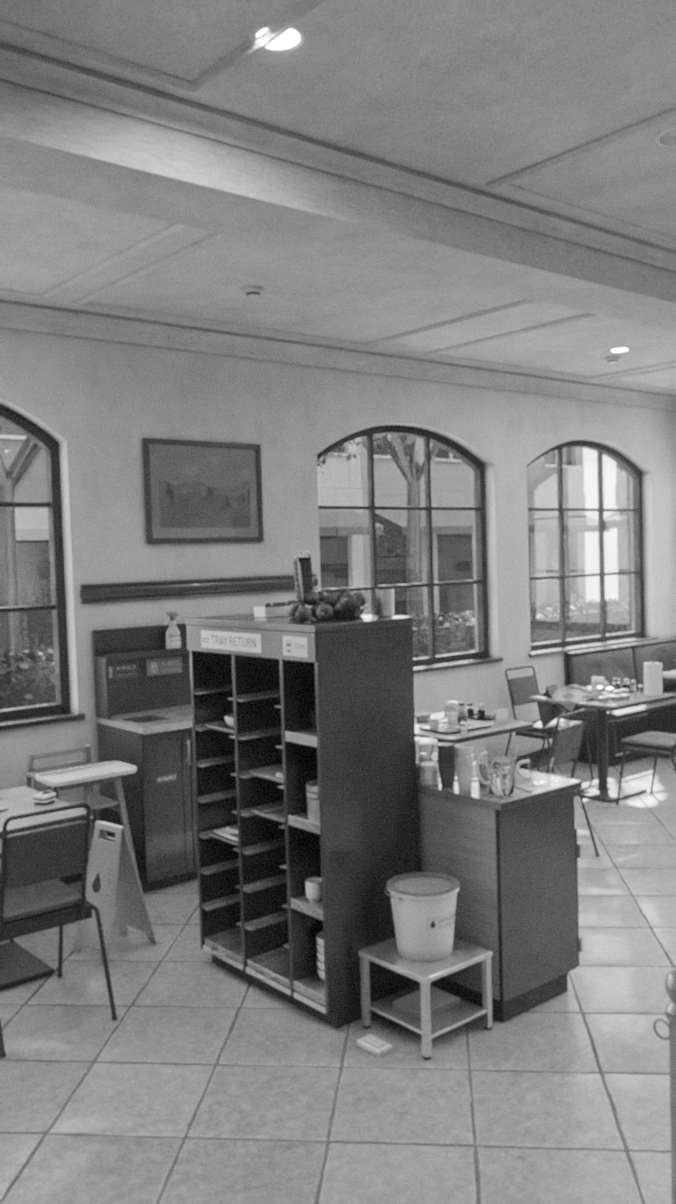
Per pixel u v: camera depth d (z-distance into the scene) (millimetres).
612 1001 3986
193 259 4662
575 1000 4005
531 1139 3071
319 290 5275
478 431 7791
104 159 2937
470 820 3883
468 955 3737
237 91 2998
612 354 7276
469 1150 3024
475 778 4172
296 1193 2845
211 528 6227
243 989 4201
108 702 5636
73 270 4779
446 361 7349
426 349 6893
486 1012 3766
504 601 8024
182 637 6085
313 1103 3310
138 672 5895
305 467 6707
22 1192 2888
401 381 7256
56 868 3874
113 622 5823
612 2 2571
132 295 5260
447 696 7623
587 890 5285
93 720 5753
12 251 4461
